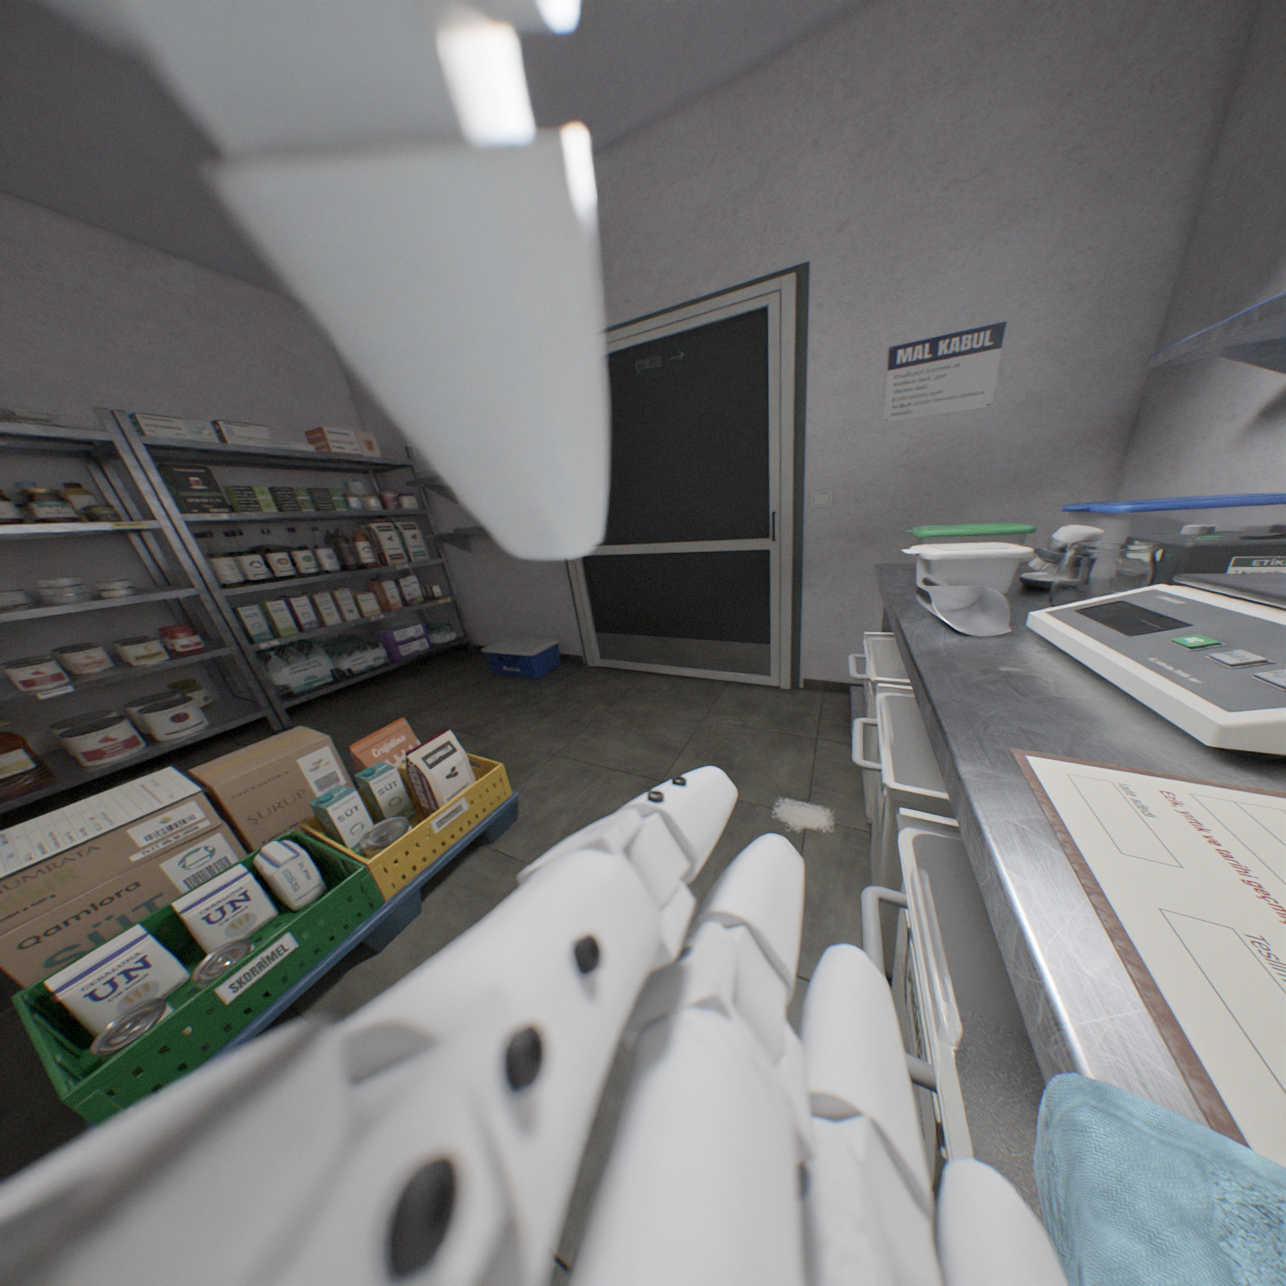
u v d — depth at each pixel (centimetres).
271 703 189.1
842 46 115.9
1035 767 25.9
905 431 142.8
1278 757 25.3
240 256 188.9
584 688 216.9
